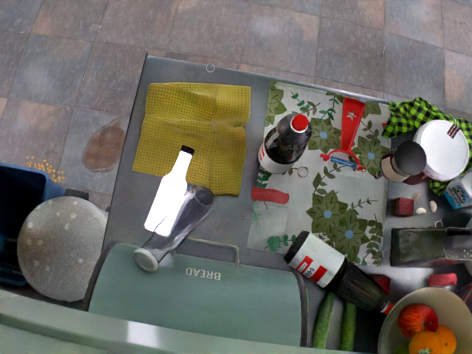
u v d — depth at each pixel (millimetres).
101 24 1850
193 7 1908
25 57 1785
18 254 1035
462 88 1947
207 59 1853
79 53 1810
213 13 1909
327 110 863
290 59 1888
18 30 1811
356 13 1981
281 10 1944
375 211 826
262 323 616
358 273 721
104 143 1731
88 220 1058
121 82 1796
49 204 1064
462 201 798
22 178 1423
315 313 773
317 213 814
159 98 827
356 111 865
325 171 834
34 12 1838
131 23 1863
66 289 1015
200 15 1901
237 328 605
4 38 1797
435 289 725
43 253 1018
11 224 1455
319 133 850
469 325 718
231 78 861
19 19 1824
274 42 1901
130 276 639
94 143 1726
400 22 1996
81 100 1763
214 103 832
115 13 1868
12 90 1745
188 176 808
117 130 1747
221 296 640
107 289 612
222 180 806
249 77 865
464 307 721
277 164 737
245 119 830
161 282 641
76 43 1819
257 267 760
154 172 804
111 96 1778
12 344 150
